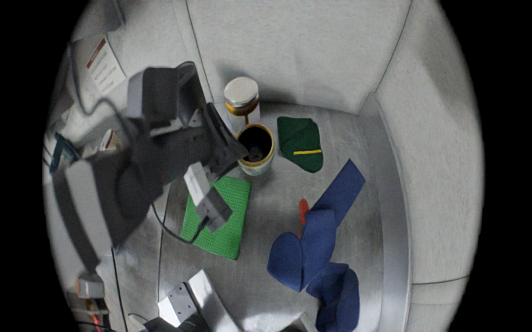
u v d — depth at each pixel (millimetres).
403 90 202
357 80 323
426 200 147
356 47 246
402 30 138
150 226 305
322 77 349
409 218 191
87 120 358
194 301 233
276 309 242
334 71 324
